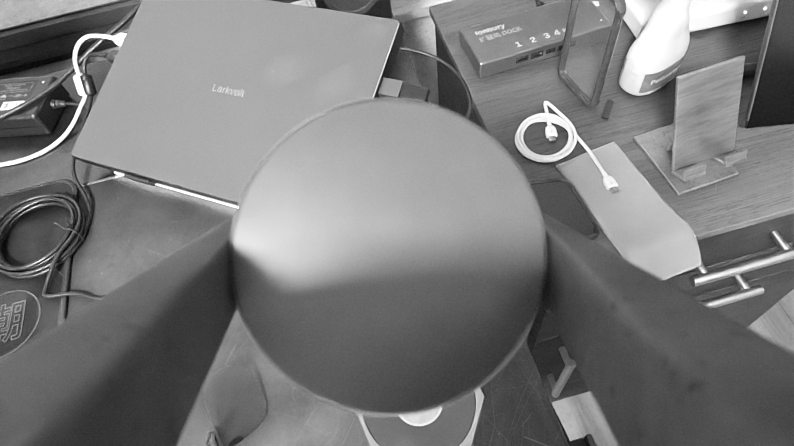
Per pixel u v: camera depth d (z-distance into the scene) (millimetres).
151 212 562
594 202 558
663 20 562
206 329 103
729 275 573
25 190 593
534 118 618
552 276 122
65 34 879
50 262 525
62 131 648
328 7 605
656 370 76
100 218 565
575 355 108
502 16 735
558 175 584
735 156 535
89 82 630
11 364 70
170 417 85
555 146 606
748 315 875
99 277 525
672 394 72
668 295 91
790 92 539
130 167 555
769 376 67
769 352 73
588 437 460
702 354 72
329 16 553
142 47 596
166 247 536
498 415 420
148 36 598
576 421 1098
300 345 118
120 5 867
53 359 71
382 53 527
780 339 1142
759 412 61
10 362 70
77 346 74
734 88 515
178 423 89
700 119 524
